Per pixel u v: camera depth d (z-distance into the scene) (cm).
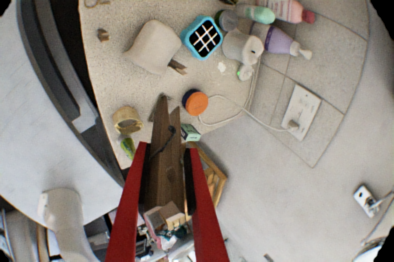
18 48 18.3
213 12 31.6
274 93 49.3
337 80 29.9
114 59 27.2
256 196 75.5
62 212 39.2
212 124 53.8
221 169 95.1
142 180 6.3
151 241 285.9
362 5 11.9
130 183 6.0
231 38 35.7
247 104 59.3
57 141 36.8
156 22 22.2
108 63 26.9
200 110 42.2
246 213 87.5
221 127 81.8
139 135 40.6
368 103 23.9
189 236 176.9
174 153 8.2
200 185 6.7
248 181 77.4
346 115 31.0
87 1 18.0
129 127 36.9
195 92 39.8
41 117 30.8
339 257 34.8
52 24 54.4
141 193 5.9
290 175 54.4
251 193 78.2
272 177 62.9
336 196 38.1
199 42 32.2
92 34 22.1
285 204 60.0
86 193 52.5
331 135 36.1
